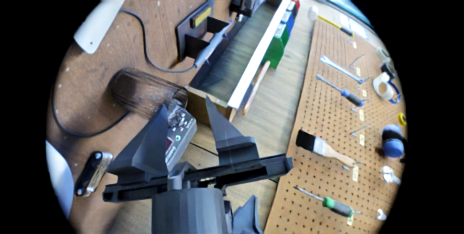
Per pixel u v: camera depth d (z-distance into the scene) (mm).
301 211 430
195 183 126
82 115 187
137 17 198
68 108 163
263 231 416
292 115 588
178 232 91
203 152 486
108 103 224
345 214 386
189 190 104
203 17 337
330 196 458
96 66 178
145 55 252
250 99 456
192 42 335
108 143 258
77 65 152
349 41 861
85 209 251
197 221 96
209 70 609
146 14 213
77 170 209
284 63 705
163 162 162
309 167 489
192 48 349
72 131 180
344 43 845
